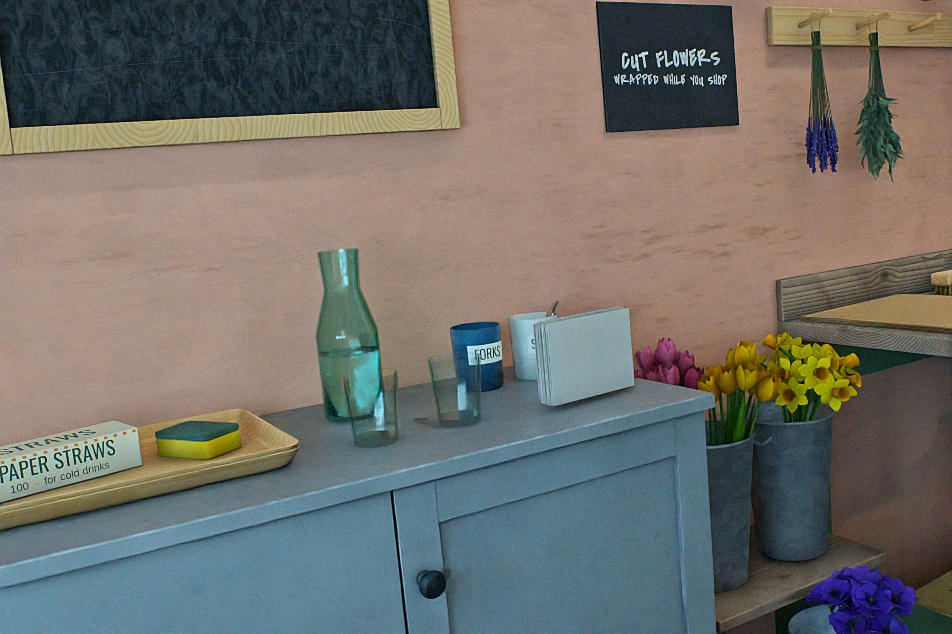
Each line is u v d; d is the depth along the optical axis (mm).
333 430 1294
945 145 2240
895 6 2117
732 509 1647
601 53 1706
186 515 976
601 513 1246
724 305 1906
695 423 1309
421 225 1555
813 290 2004
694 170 1843
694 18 1810
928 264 2199
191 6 1333
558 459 1196
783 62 1948
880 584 1396
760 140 1928
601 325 1323
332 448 1198
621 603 1274
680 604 1329
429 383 1562
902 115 2152
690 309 1861
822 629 1578
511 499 1164
